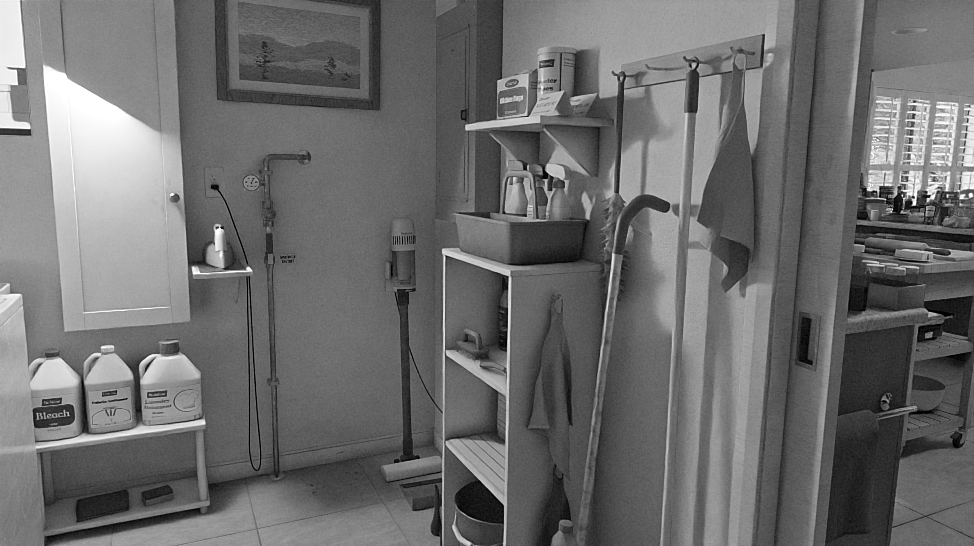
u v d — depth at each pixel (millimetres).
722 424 1419
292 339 2721
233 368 2637
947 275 2877
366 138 2736
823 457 1265
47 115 2138
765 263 1278
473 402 2157
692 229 1472
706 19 1403
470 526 1957
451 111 2415
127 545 2221
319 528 2342
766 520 1350
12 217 2258
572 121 1658
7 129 2319
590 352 1781
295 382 2751
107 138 2225
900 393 1801
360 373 2867
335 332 2794
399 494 2592
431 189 2888
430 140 2855
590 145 1763
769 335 1286
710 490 1462
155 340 2502
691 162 1400
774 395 1308
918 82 6315
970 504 2580
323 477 2724
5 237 2257
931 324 2999
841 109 1189
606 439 1813
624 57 1660
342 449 2870
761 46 1259
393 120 2774
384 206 2809
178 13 2384
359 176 2746
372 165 2762
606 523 1834
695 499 1507
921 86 6301
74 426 2241
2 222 2248
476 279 2100
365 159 2746
